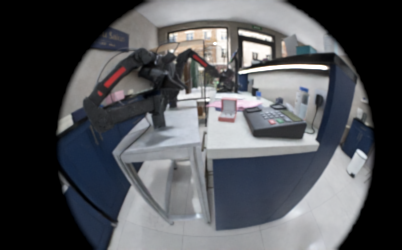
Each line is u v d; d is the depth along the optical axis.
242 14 0.987
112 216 0.504
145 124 0.480
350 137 1.087
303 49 0.246
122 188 0.758
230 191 0.347
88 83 0.402
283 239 0.512
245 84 1.350
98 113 0.154
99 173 0.498
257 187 0.346
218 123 0.374
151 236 0.554
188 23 1.316
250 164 0.283
